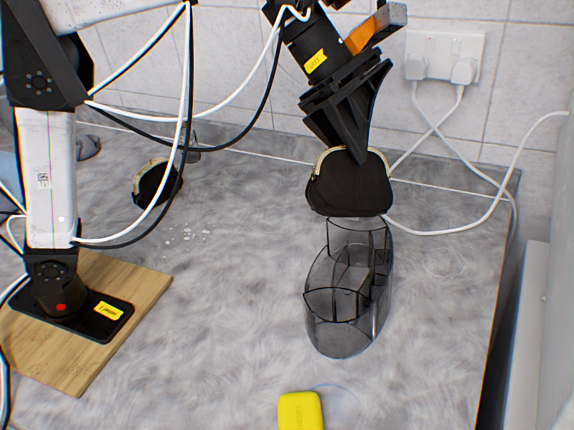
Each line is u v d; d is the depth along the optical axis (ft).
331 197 1.755
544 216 2.766
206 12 2.870
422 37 2.361
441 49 2.359
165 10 2.987
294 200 2.934
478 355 2.017
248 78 1.621
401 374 1.983
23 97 1.566
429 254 2.485
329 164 1.775
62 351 2.183
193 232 2.793
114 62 3.457
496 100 2.467
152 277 2.489
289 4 1.577
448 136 2.707
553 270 1.600
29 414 2.001
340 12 2.524
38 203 1.893
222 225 2.817
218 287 2.446
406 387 1.938
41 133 1.713
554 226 1.801
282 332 2.199
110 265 2.587
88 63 1.837
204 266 2.571
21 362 2.158
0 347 2.155
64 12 1.484
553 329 1.372
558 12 2.110
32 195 1.866
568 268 1.357
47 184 1.852
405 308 2.237
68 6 1.484
